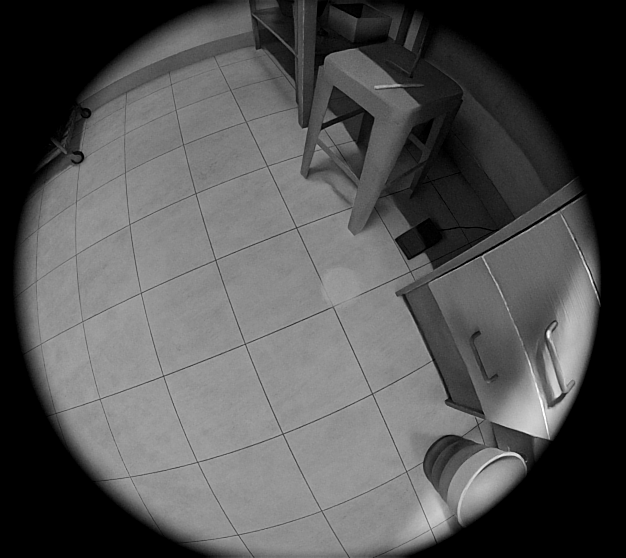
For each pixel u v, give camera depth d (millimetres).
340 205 850
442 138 580
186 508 568
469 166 858
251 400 677
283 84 1037
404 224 836
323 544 547
